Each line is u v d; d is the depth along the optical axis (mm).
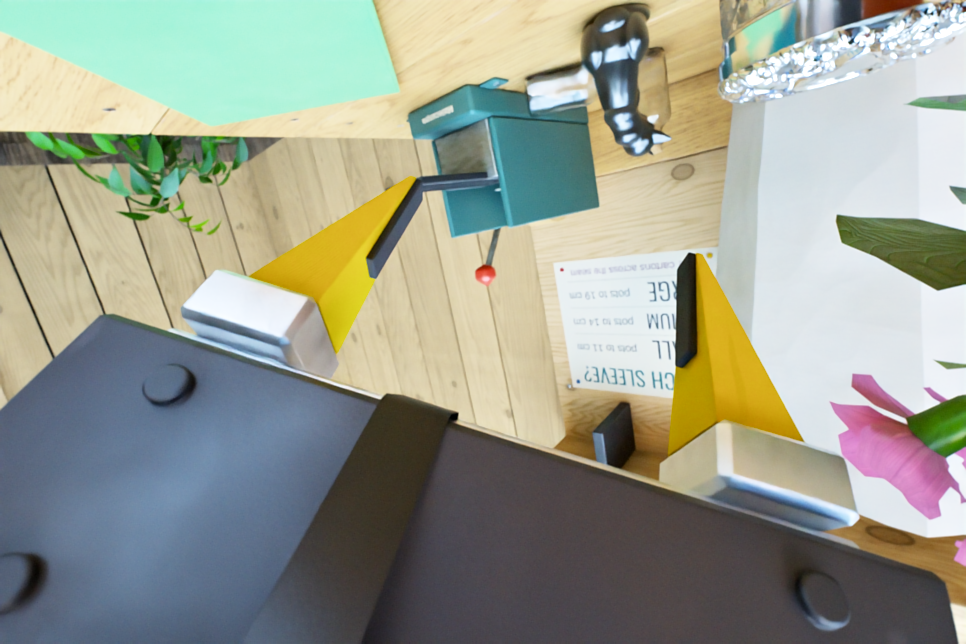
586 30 331
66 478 54
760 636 51
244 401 62
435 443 60
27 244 1152
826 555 57
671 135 616
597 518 57
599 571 54
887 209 278
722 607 53
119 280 1292
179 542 51
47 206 1181
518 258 906
